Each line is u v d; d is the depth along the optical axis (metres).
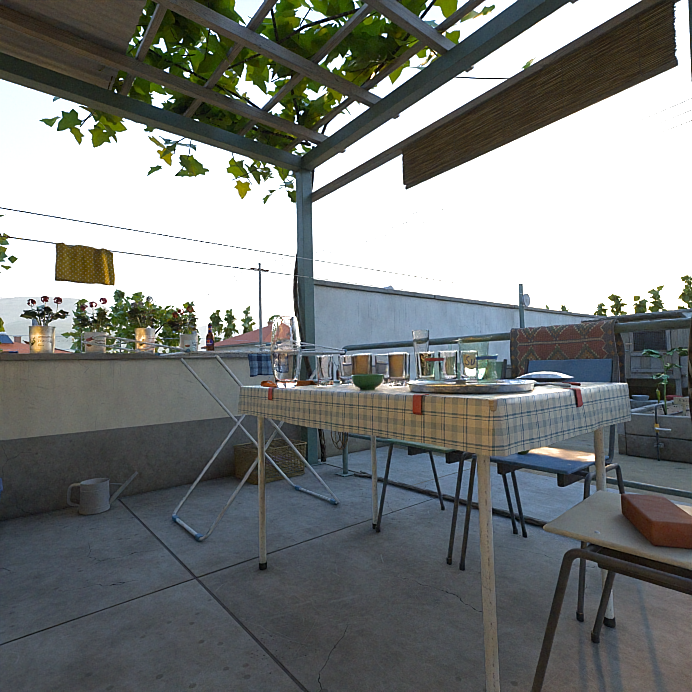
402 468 3.377
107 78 2.771
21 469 2.499
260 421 1.780
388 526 2.189
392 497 2.661
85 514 2.493
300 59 2.576
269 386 1.689
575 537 0.927
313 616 1.425
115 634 1.360
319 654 1.239
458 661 1.196
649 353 3.803
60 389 2.632
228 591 1.599
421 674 1.150
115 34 2.406
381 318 4.367
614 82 1.919
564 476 1.548
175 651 1.269
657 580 0.790
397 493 2.740
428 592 1.554
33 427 2.541
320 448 3.814
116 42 2.469
